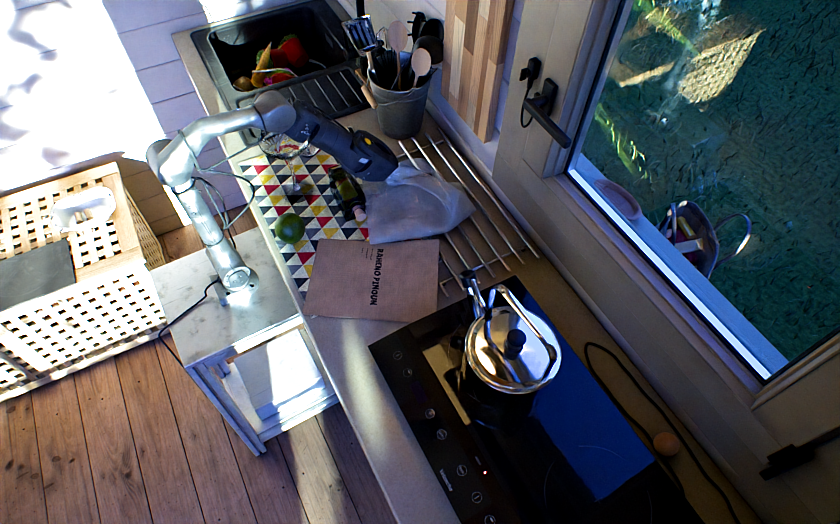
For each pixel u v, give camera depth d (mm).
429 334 1125
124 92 1912
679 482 1013
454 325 1138
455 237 1352
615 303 1112
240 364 1845
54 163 1980
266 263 1453
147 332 2099
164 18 1794
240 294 1378
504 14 1063
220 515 1801
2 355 1827
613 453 991
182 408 2008
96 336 1979
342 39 1815
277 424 1840
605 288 1123
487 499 947
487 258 1317
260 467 1892
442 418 1028
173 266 1444
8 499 1822
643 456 988
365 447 1056
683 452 1057
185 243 2442
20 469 1878
